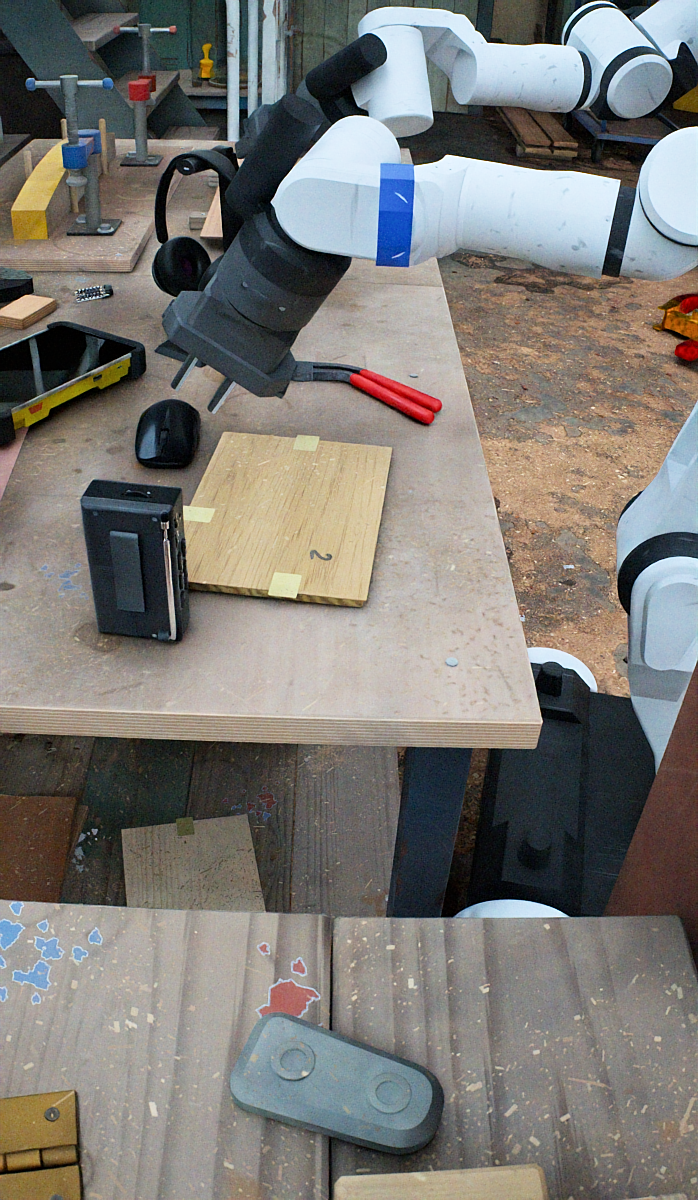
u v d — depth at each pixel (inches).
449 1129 15.86
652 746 52.41
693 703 20.34
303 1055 16.09
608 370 121.95
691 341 124.53
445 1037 17.25
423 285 53.44
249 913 19.19
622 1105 16.27
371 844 50.93
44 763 53.90
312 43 235.04
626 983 18.25
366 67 36.05
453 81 39.91
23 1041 16.66
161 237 43.56
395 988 18.01
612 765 59.93
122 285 51.37
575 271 27.25
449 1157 15.47
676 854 20.82
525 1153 15.56
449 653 29.31
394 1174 13.86
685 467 45.97
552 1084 16.57
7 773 53.13
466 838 63.39
